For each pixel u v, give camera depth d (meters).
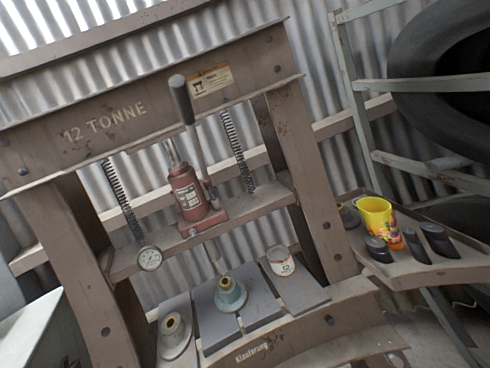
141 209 1.238
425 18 0.880
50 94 1.212
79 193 0.849
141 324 0.951
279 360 0.858
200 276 1.456
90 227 0.872
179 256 1.426
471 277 0.769
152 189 1.350
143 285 1.423
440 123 0.982
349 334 0.873
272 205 0.805
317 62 1.351
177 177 0.774
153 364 0.978
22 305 1.232
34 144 0.664
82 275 0.744
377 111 1.316
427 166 1.027
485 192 0.940
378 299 1.622
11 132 0.653
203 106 0.705
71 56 1.143
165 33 1.223
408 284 0.761
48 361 1.059
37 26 1.164
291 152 0.769
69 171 0.648
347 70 1.174
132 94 0.675
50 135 0.666
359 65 1.388
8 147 0.658
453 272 0.765
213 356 0.797
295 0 1.292
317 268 1.012
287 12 1.292
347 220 0.975
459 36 0.863
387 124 1.448
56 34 1.170
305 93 1.378
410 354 1.505
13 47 1.153
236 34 1.270
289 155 0.770
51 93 1.213
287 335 0.852
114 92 0.669
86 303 0.759
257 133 1.378
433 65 0.938
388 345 0.846
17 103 1.203
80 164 0.665
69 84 1.216
